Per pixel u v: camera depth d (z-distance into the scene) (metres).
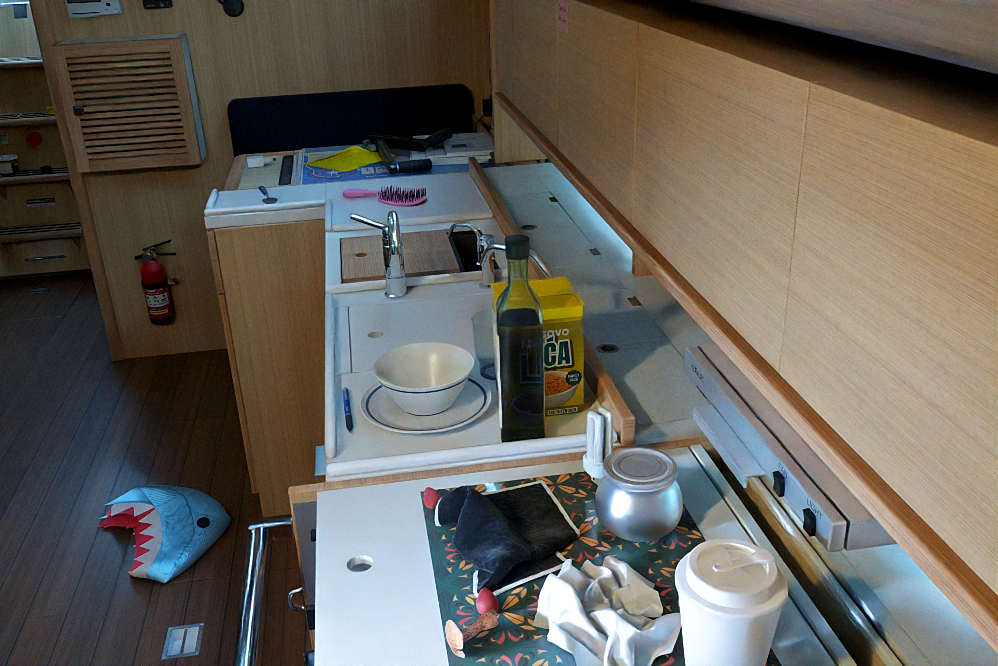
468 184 2.505
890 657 0.904
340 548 1.093
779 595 0.796
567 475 1.212
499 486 1.195
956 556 0.725
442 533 1.110
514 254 1.180
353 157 2.850
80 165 3.246
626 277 1.829
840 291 0.846
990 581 0.674
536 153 2.704
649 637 0.889
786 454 0.938
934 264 0.703
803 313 0.921
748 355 1.056
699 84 1.131
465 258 2.192
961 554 0.705
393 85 3.450
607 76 1.518
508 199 2.345
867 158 0.780
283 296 2.435
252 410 2.554
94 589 2.437
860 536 0.844
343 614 0.990
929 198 0.701
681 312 1.664
